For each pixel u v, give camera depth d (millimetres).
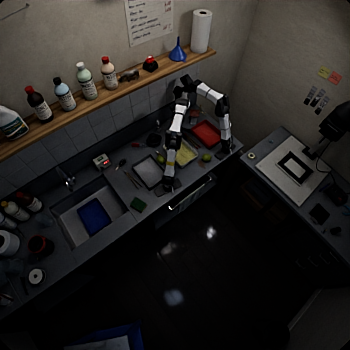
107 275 1978
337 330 1180
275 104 1872
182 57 1231
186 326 1780
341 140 1532
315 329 1410
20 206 1247
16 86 855
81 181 1483
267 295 1918
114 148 1604
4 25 649
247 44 1745
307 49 1371
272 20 1446
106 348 1099
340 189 1558
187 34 1282
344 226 1462
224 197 2425
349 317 1190
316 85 1469
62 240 1273
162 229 2222
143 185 1481
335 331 1189
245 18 1499
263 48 1648
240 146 1678
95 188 1592
